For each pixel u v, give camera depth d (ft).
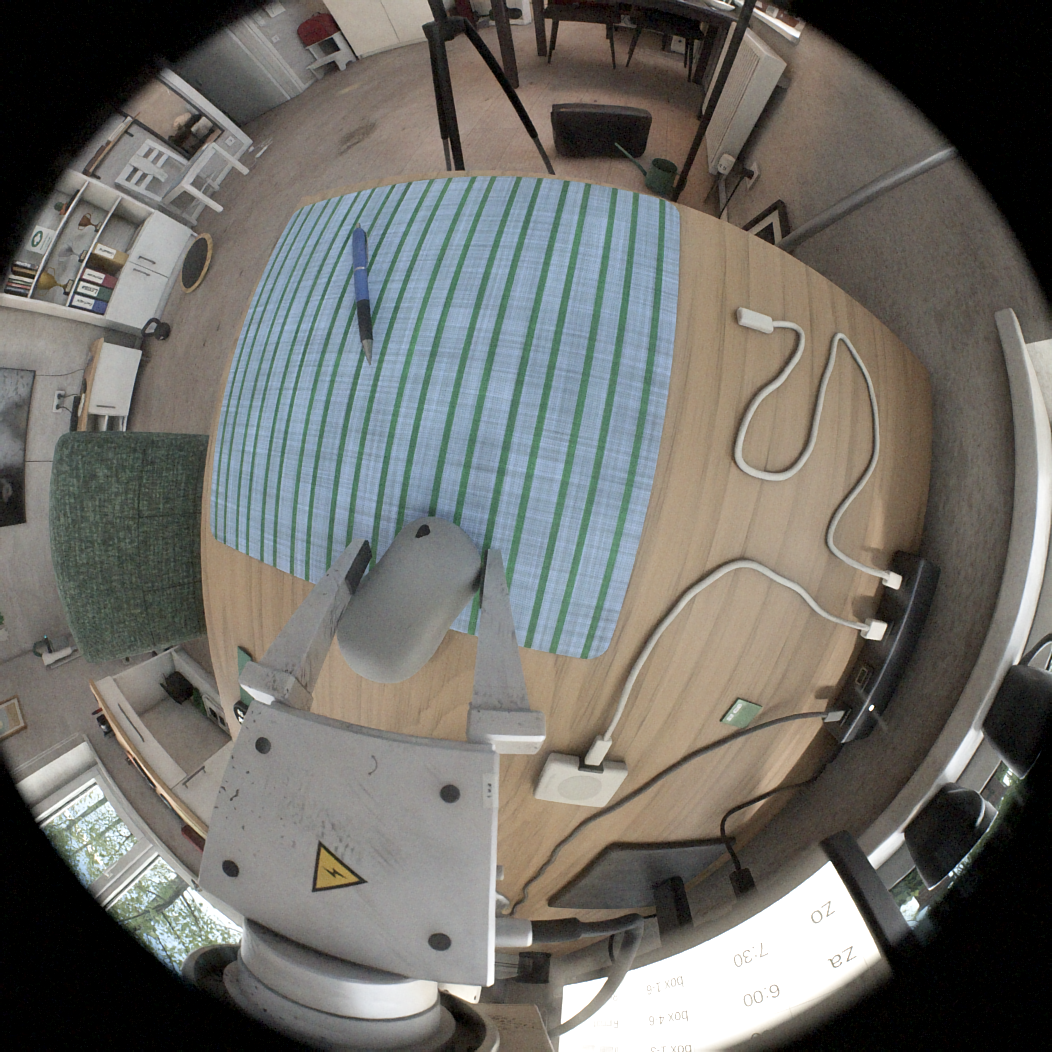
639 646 0.631
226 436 0.683
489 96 2.394
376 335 0.613
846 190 0.539
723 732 0.632
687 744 0.645
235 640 0.761
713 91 0.651
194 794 1.715
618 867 0.681
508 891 0.801
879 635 0.489
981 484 0.275
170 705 3.342
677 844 0.676
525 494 0.617
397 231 0.581
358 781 0.229
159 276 2.772
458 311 0.592
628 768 0.667
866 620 0.513
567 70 2.105
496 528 0.629
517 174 0.539
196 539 1.404
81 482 0.578
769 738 0.622
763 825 0.657
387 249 0.588
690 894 0.755
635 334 0.563
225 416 0.678
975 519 0.300
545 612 0.637
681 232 0.522
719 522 0.589
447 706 0.691
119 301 2.080
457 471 0.626
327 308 0.617
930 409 0.453
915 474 0.494
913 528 0.511
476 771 0.259
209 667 3.960
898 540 0.524
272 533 0.690
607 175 2.535
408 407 0.623
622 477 0.596
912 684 0.419
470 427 0.615
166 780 1.561
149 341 3.521
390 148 2.689
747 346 0.541
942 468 0.455
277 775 0.207
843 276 0.860
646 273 0.543
